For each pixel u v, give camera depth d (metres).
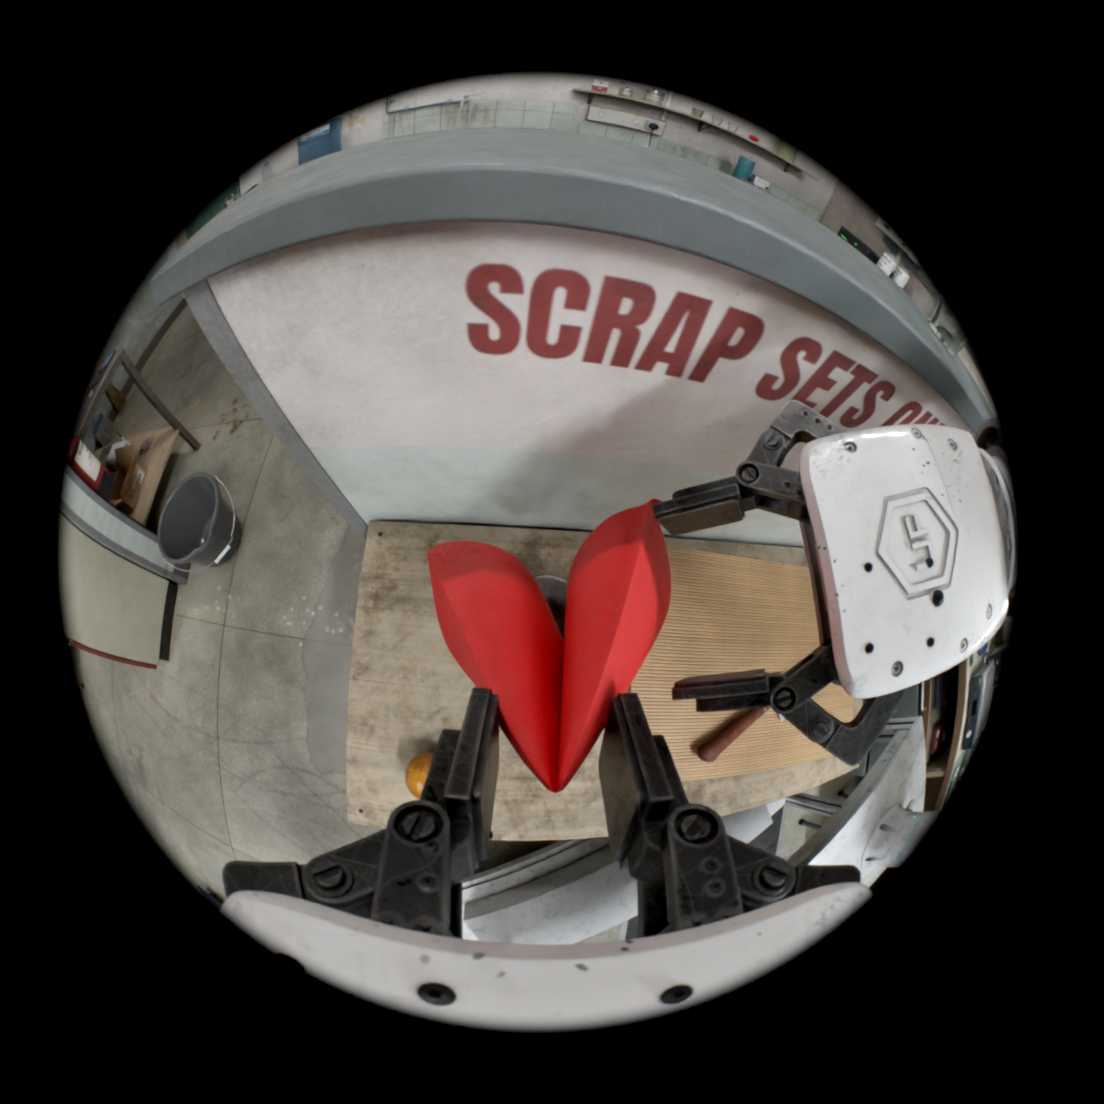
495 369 0.224
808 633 0.454
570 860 0.817
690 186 0.101
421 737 0.375
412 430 0.286
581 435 0.292
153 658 0.859
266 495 1.223
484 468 0.344
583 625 0.134
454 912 0.052
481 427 0.284
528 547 0.459
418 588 0.429
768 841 0.972
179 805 0.749
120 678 0.858
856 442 0.104
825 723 0.105
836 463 0.108
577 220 0.112
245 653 1.032
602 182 0.093
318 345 0.190
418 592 0.428
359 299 0.163
